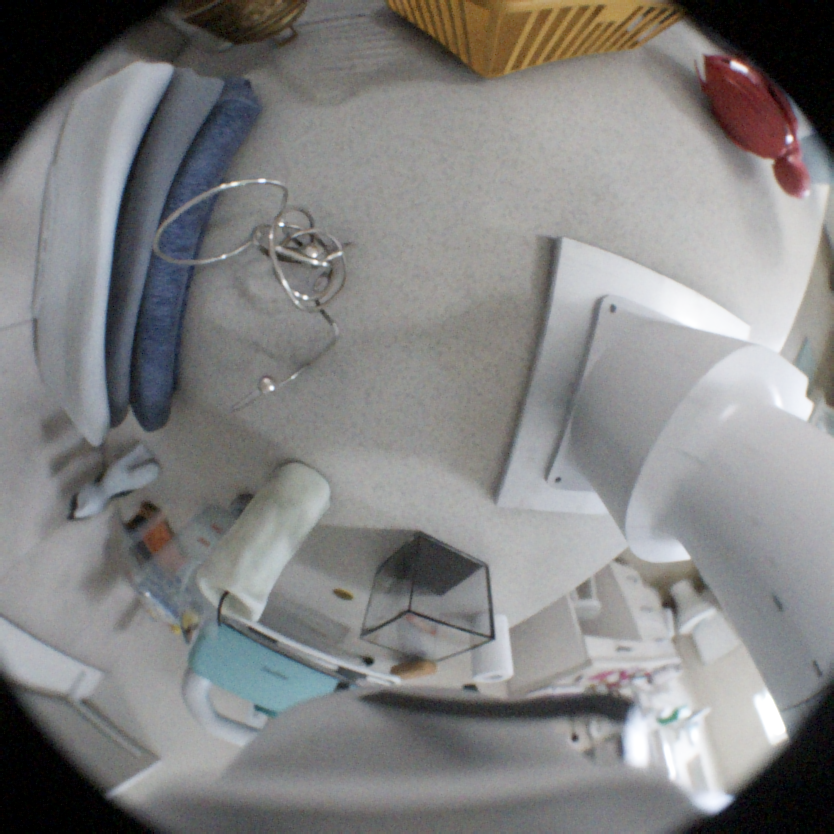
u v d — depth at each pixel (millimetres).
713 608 1180
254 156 111
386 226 132
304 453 200
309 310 115
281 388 179
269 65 74
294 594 300
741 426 60
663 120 70
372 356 164
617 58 52
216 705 381
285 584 291
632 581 1240
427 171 116
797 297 90
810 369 706
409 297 148
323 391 177
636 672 690
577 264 121
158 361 140
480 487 197
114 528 304
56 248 62
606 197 108
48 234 56
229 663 184
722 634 1064
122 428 221
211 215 125
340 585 273
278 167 116
